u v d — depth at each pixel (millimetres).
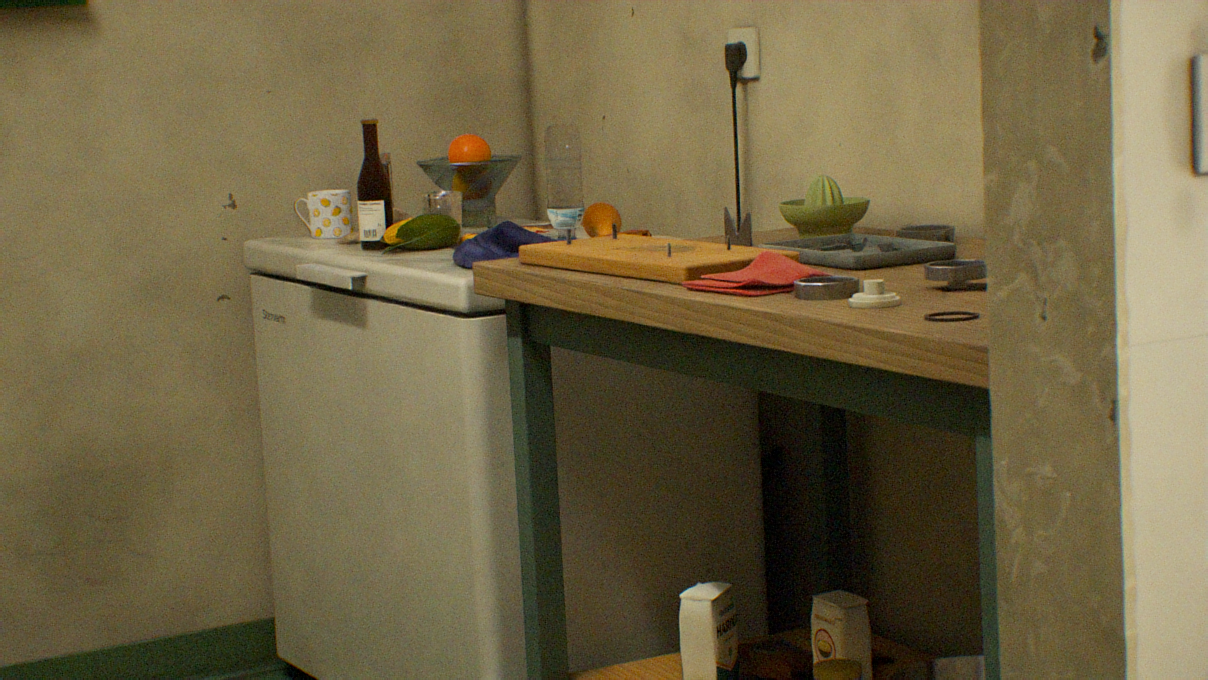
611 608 4029
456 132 4945
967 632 3885
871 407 2956
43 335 4596
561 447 3956
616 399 3994
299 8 4766
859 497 4110
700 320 3195
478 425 3888
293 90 4776
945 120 3782
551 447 3794
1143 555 1837
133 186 4648
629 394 4005
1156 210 1810
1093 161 1805
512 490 3922
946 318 2853
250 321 4782
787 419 4282
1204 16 1812
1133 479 1826
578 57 4808
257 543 4835
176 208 4691
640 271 3429
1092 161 1806
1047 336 1874
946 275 3114
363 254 4300
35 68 4541
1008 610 1958
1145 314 1815
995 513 1958
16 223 4553
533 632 3830
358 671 4427
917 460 3950
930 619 3970
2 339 4562
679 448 4059
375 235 4347
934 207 3832
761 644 3820
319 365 4426
